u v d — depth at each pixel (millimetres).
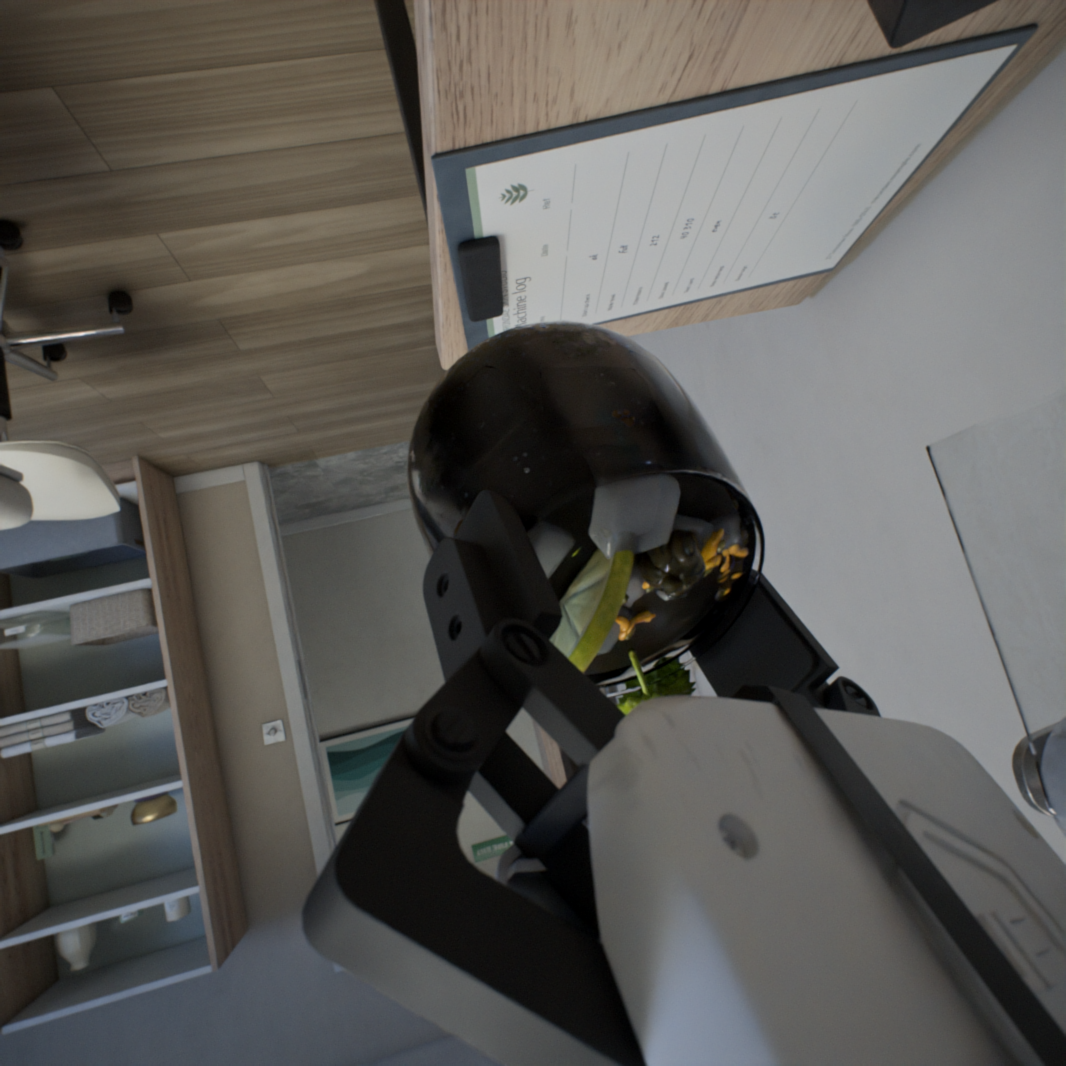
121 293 1545
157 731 2632
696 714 94
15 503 991
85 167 1193
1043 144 386
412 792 86
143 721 2633
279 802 2648
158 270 1511
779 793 89
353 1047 2524
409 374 2380
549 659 111
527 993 74
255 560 2805
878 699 657
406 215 1532
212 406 2251
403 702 3935
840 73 332
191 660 2576
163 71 1053
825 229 483
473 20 259
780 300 600
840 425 622
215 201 1348
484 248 392
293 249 1553
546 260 434
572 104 313
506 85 293
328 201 1426
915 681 597
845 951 73
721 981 69
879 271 532
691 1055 69
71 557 2646
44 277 1444
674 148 356
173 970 2262
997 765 524
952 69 348
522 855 116
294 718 2697
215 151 1228
